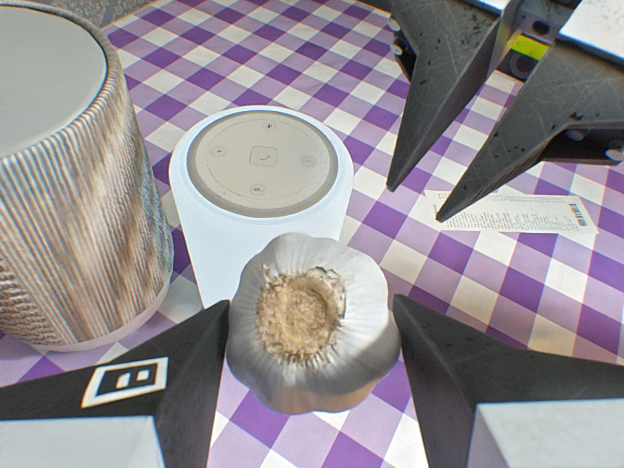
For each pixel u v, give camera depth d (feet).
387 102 1.877
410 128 0.444
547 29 0.464
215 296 0.965
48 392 0.235
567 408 0.205
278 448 1.016
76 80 0.648
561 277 1.407
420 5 0.439
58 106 0.609
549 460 0.179
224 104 1.750
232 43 2.024
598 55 0.381
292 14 2.247
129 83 1.766
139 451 0.191
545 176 1.697
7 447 0.192
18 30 0.705
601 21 0.378
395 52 0.531
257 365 0.334
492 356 0.264
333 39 2.142
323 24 2.219
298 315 0.335
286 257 0.350
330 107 1.813
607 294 1.386
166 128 1.629
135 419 0.205
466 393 0.226
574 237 1.519
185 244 1.328
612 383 0.230
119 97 0.671
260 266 0.357
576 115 0.382
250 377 0.346
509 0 0.406
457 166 1.677
